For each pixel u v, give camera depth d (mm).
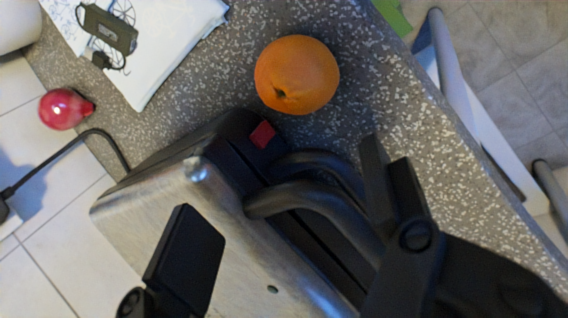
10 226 288
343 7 231
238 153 230
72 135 426
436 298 67
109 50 333
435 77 940
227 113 271
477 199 225
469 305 55
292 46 217
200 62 296
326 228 237
